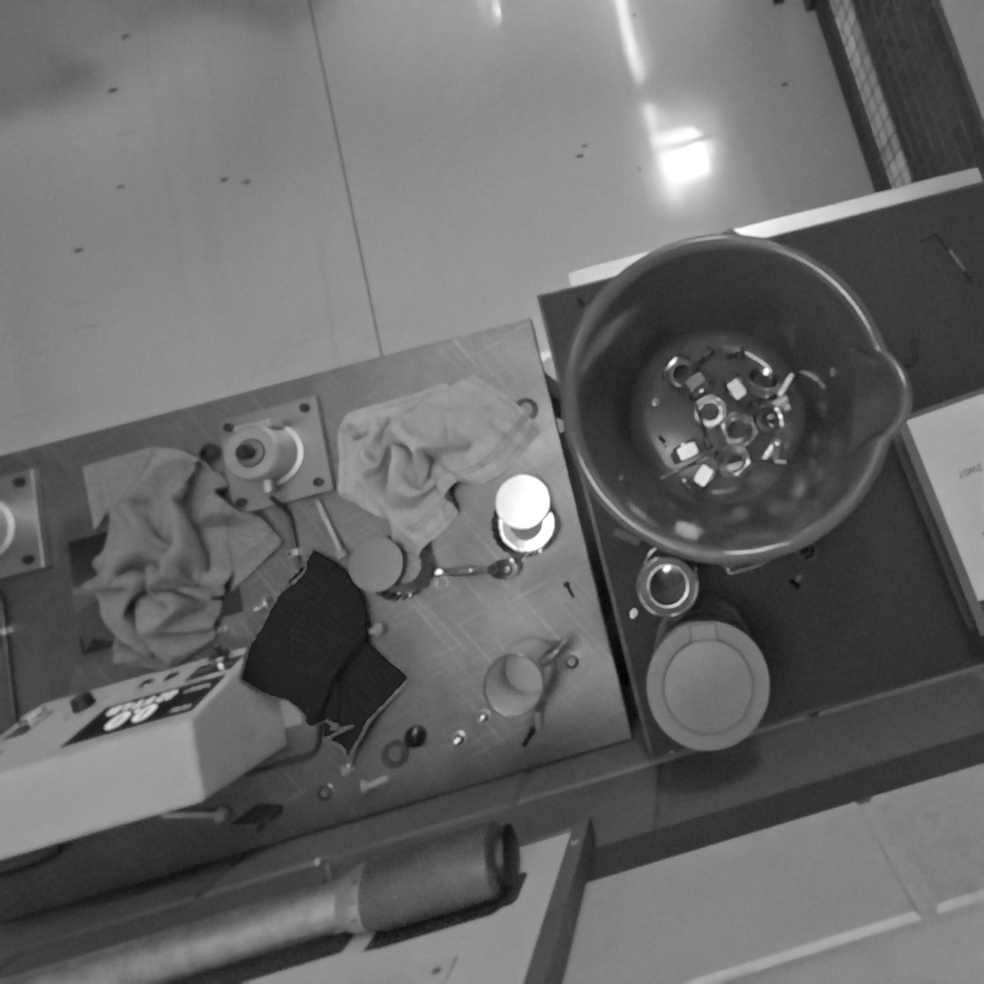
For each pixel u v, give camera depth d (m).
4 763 0.785
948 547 0.846
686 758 0.827
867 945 0.444
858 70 1.903
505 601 0.964
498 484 0.989
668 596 0.799
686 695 0.673
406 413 0.966
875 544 0.885
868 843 0.555
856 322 0.687
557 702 0.944
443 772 0.928
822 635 0.867
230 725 0.834
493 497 0.986
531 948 0.498
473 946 0.520
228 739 0.825
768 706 0.852
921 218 0.955
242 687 0.872
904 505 0.893
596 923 0.547
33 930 0.847
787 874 0.543
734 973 0.455
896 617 0.871
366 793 0.908
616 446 0.784
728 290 0.789
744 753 0.796
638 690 0.853
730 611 0.800
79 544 0.968
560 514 0.984
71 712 0.869
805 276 0.702
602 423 0.751
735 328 0.894
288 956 0.578
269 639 0.919
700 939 0.494
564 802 0.796
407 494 0.951
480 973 0.485
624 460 0.790
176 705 0.814
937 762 0.654
